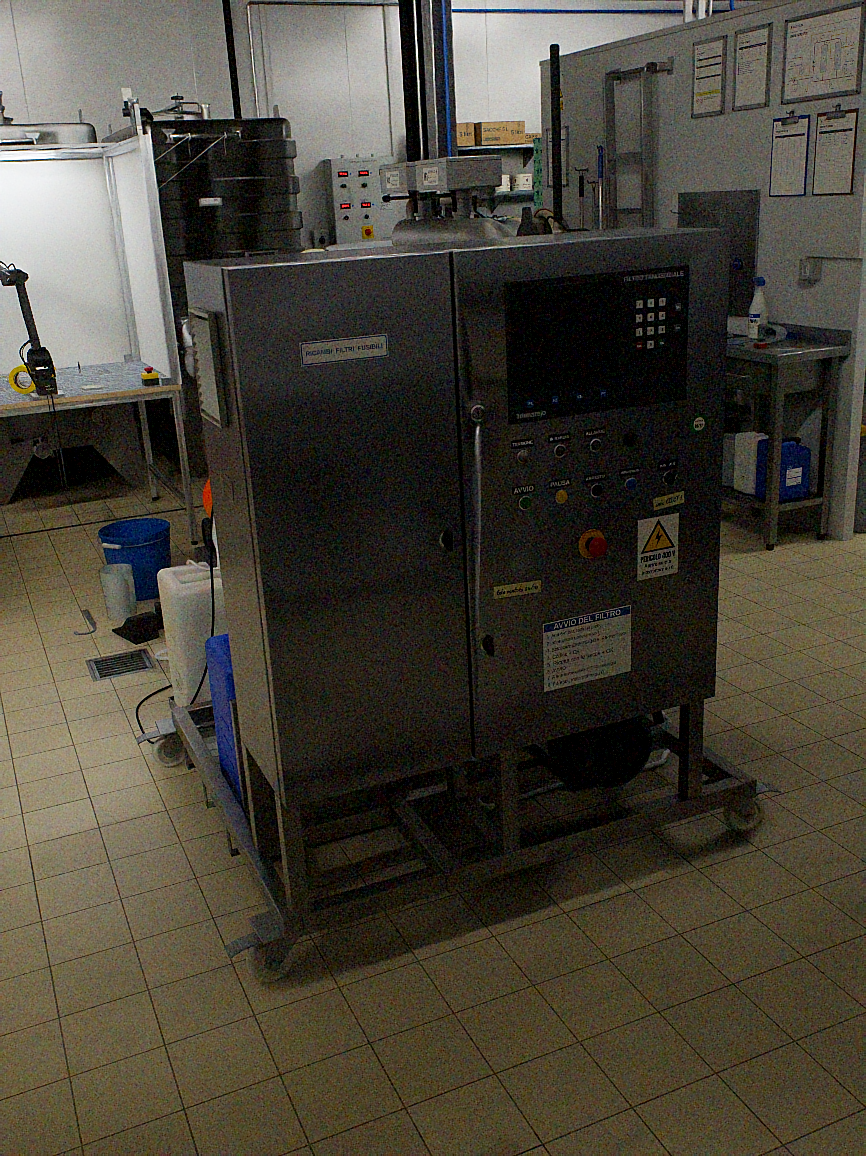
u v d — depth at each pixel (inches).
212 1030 87.63
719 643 154.63
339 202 322.70
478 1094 79.96
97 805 121.76
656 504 89.93
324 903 90.61
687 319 85.97
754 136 196.41
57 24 287.69
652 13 352.02
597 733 100.53
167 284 197.80
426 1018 87.56
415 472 80.56
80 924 101.62
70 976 94.80
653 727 116.61
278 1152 76.12
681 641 95.00
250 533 78.61
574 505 86.82
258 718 87.33
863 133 173.21
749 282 203.23
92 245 229.54
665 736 115.99
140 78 298.79
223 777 111.44
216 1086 82.08
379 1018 87.85
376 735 85.43
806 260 187.40
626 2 347.56
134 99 237.53
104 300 233.40
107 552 182.81
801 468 190.34
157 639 167.71
